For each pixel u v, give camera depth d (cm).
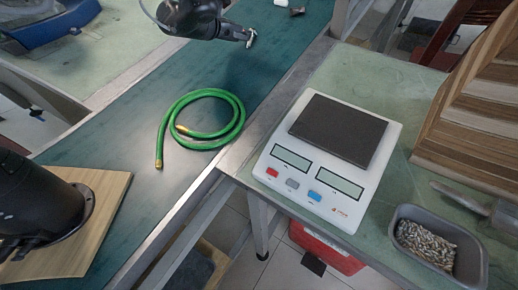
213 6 57.9
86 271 53.0
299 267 120.4
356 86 79.0
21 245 53.3
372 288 115.3
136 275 56.0
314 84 80.2
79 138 71.4
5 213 46.5
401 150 66.0
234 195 140.9
